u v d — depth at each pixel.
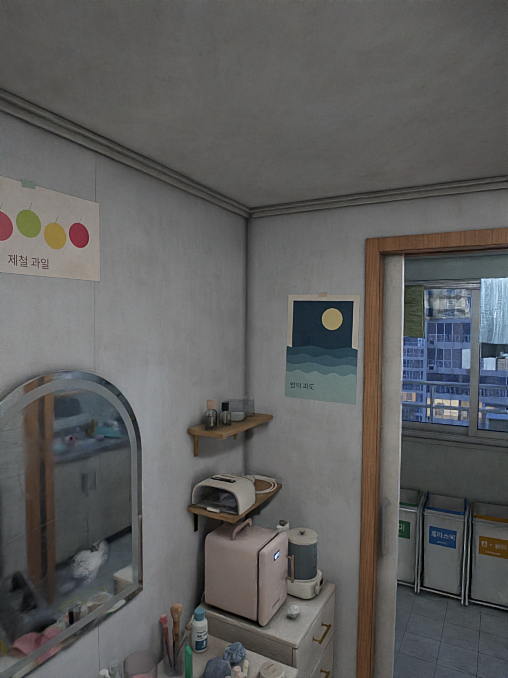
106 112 1.025
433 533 2.910
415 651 2.407
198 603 1.638
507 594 2.713
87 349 1.170
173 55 0.805
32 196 1.017
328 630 1.548
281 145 1.214
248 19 0.706
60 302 1.093
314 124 1.083
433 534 2.910
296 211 1.783
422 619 2.685
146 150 1.253
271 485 1.790
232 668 1.344
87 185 1.157
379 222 1.641
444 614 2.730
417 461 3.216
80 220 1.139
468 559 2.792
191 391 1.579
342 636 1.736
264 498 1.671
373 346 1.649
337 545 1.740
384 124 1.076
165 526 1.465
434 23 0.706
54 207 1.070
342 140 1.175
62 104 0.985
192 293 1.572
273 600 1.490
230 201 1.726
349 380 1.705
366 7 0.674
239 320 1.864
